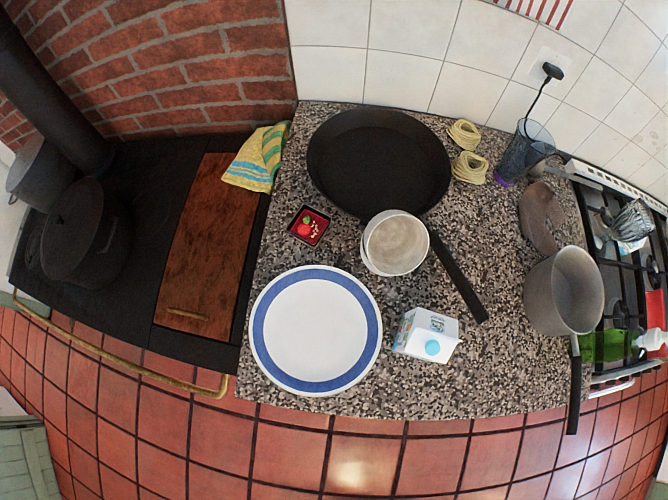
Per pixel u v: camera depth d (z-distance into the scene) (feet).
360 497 3.239
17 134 1.816
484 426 3.520
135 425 3.600
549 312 1.100
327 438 3.626
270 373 1.215
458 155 1.678
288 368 1.247
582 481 2.671
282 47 1.371
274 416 3.746
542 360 1.220
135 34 1.134
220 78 1.618
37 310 3.871
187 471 3.361
